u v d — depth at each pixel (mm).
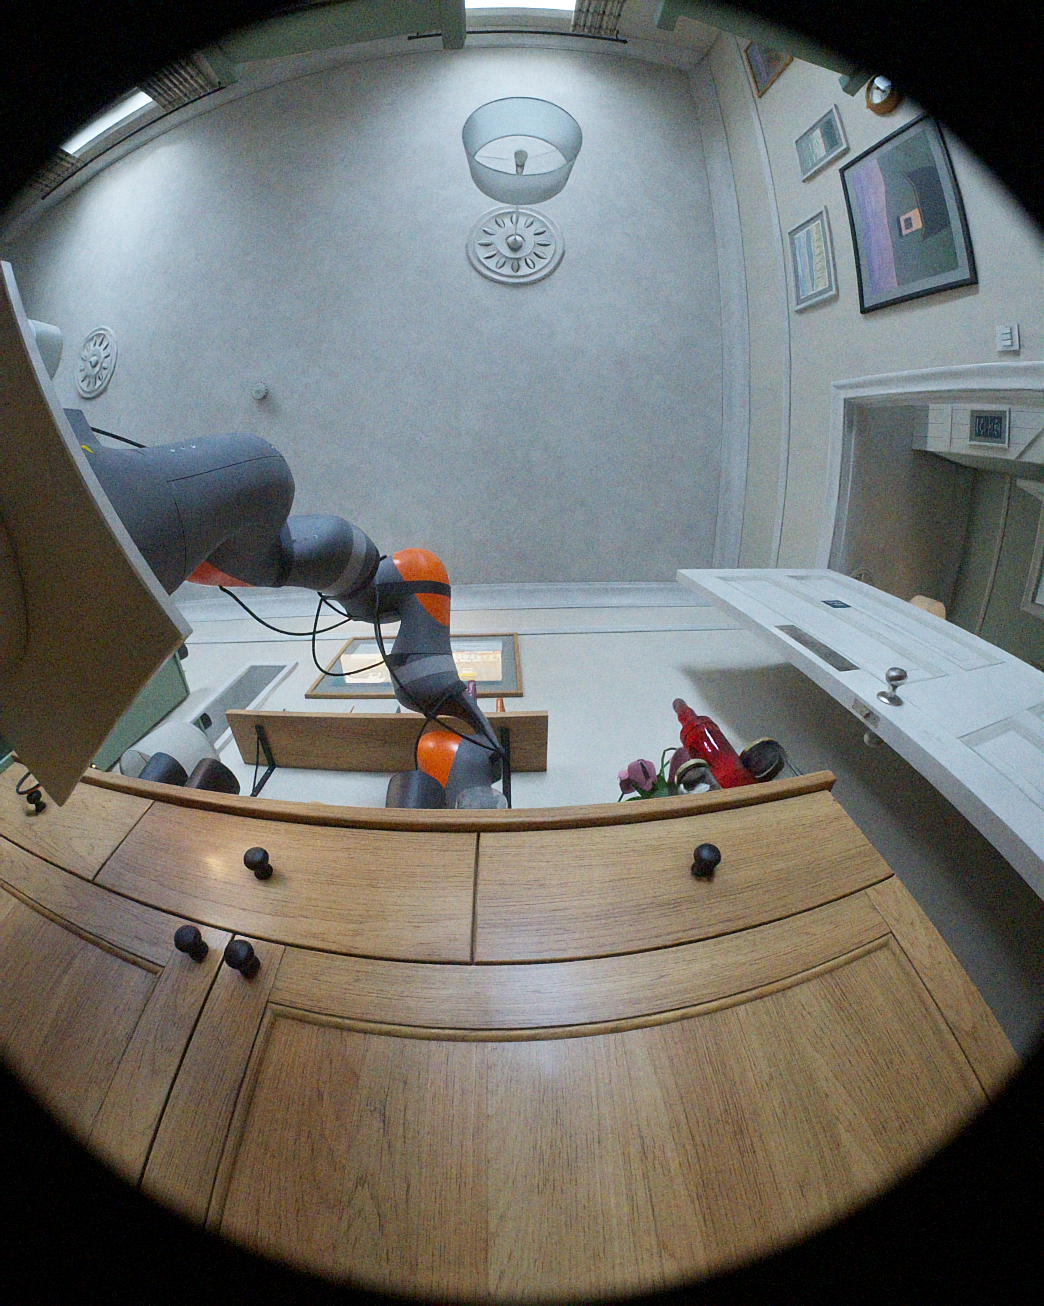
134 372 1882
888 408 2127
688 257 1818
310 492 2356
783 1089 163
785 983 248
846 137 602
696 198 1624
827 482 1524
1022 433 1204
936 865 637
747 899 342
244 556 487
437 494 2405
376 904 360
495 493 2415
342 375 2089
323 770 1167
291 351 1996
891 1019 179
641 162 1528
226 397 2064
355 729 1110
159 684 1339
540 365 2124
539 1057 228
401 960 307
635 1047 228
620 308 1980
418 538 2503
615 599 2623
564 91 1268
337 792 1081
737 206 1535
